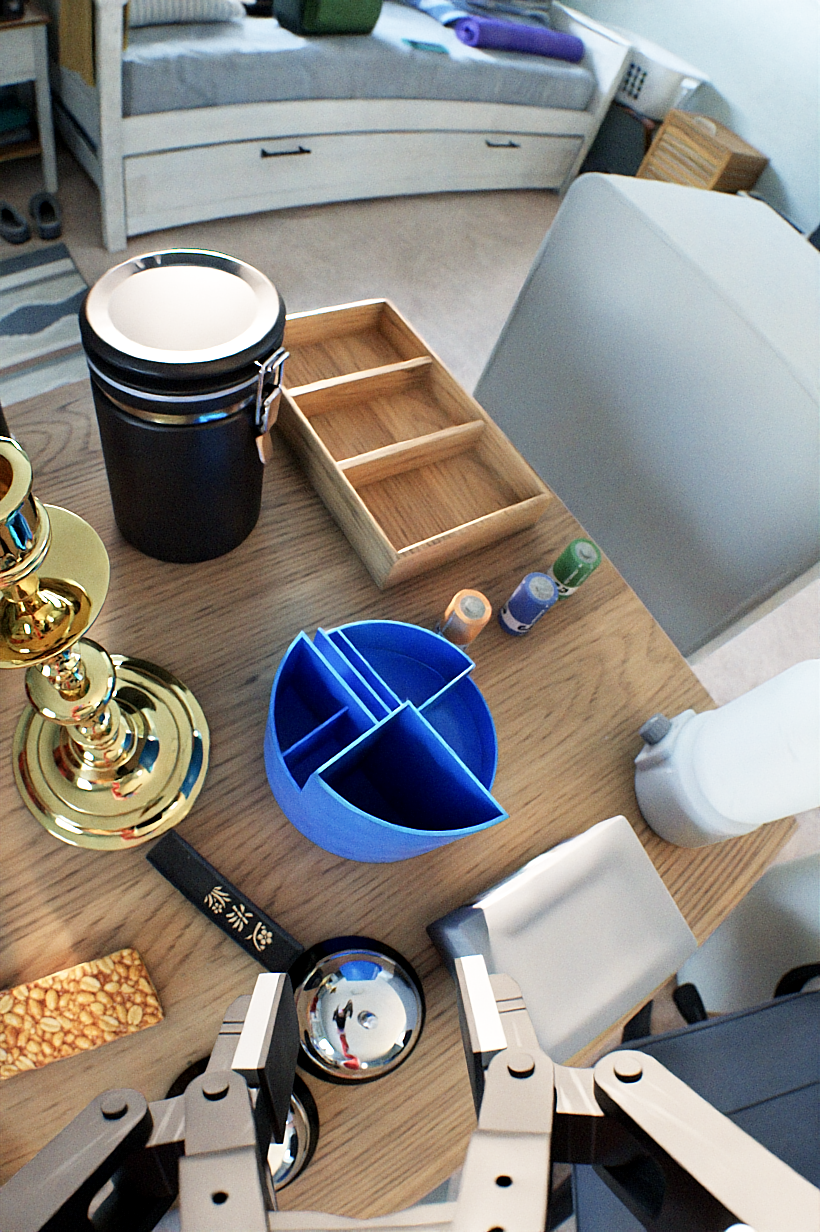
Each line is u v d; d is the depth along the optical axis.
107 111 1.286
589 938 0.308
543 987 0.291
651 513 0.765
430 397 0.549
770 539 0.624
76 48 1.213
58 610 0.191
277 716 0.388
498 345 0.909
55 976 0.286
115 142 1.374
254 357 0.295
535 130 2.103
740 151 1.924
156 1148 0.090
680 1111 0.083
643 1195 0.083
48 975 0.296
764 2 1.687
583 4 2.266
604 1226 0.522
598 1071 0.096
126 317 0.288
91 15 1.061
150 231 1.747
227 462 0.352
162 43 1.303
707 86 2.087
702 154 1.985
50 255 1.602
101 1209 0.086
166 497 0.361
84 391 0.476
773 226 0.732
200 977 0.317
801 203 2.061
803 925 0.793
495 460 0.515
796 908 0.810
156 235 1.743
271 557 0.447
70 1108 0.266
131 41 1.284
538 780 0.417
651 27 2.106
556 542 0.515
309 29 1.493
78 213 1.729
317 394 0.486
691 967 1.043
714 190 2.062
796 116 1.878
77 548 0.201
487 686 0.440
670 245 0.600
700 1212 0.067
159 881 0.335
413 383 0.541
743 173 2.045
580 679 0.461
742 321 0.564
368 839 0.293
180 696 0.382
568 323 0.774
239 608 0.423
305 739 0.331
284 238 1.861
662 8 2.013
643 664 0.481
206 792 0.365
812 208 2.036
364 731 0.346
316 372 0.532
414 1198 0.282
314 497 0.479
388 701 0.379
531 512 0.485
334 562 0.457
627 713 0.457
